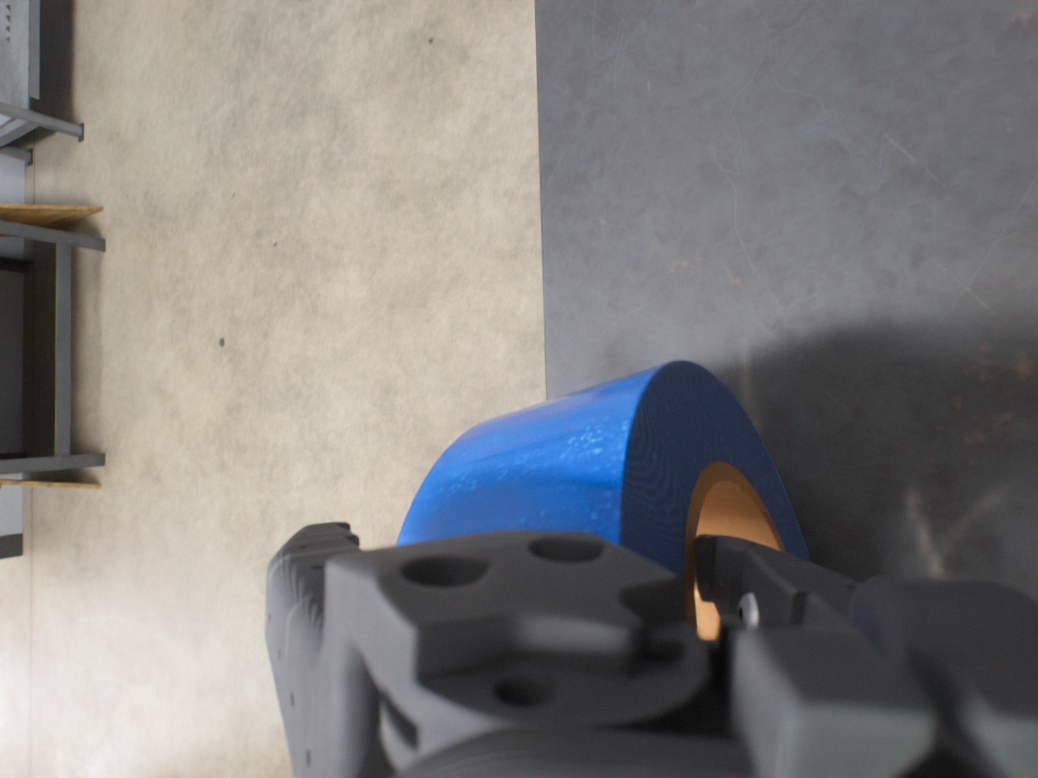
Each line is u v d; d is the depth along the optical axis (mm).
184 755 1838
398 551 52
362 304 1521
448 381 1384
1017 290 172
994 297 174
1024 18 172
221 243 1808
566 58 244
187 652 1843
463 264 1371
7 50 2181
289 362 1649
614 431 115
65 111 2297
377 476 1483
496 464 127
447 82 1406
